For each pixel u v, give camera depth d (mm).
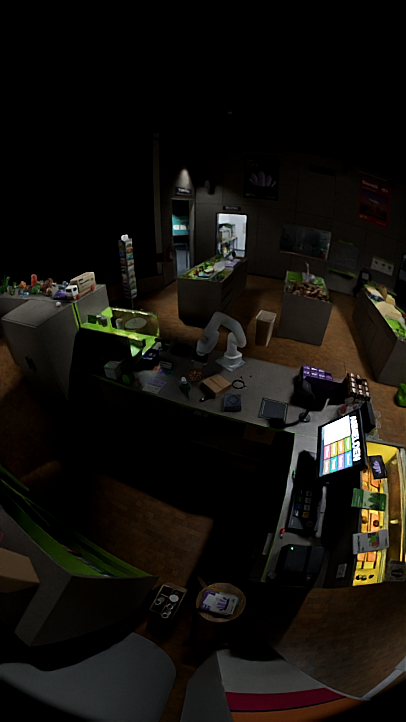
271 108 2023
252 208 6056
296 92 1282
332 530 844
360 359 3654
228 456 2242
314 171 4530
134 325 4450
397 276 5294
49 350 1650
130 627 814
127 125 2746
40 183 5012
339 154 3467
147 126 2995
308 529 856
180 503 1865
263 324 3686
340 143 2743
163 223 5225
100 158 4180
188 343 3975
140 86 1305
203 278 3989
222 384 1689
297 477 1137
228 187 5841
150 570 1314
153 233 5353
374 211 4455
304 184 4948
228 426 1954
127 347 1804
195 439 1898
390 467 1921
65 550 611
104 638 523
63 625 239
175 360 2006
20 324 1541
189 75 1144
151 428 1999
